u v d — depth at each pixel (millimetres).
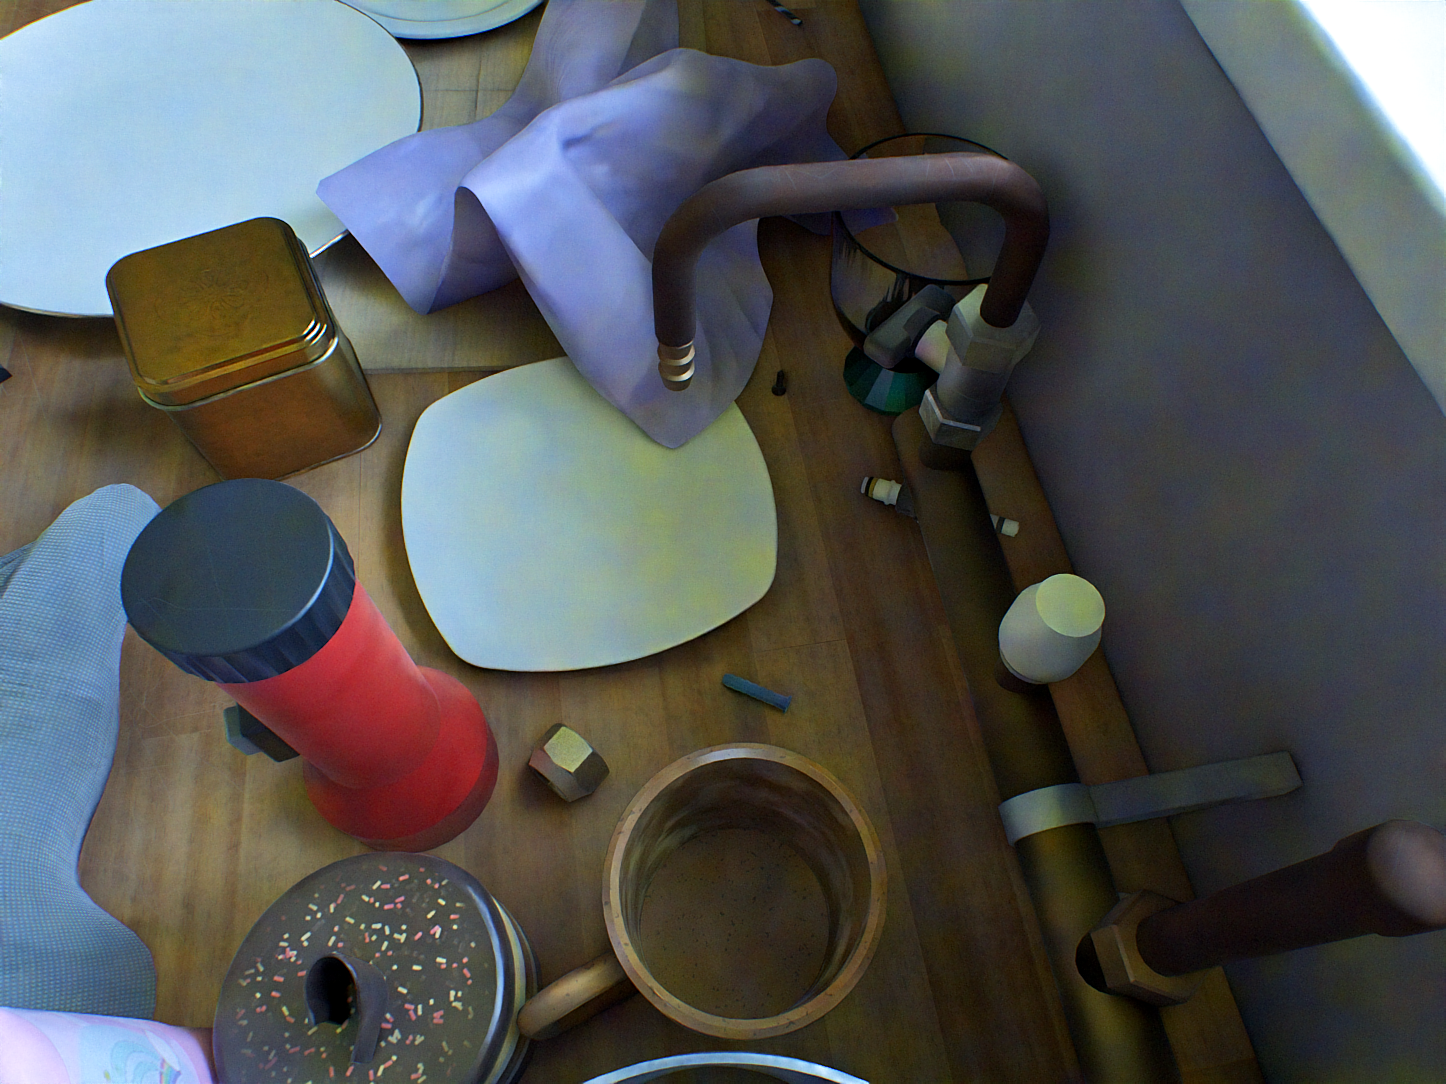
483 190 392
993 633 325
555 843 377
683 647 421
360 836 345
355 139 543
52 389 467
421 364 483
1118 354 392
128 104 556
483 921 292
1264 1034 352
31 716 347
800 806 328
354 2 598
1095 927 260
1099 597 276
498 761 390
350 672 262
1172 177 341
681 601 420
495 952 288
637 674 414
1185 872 386
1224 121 310
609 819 383
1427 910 154
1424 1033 276
